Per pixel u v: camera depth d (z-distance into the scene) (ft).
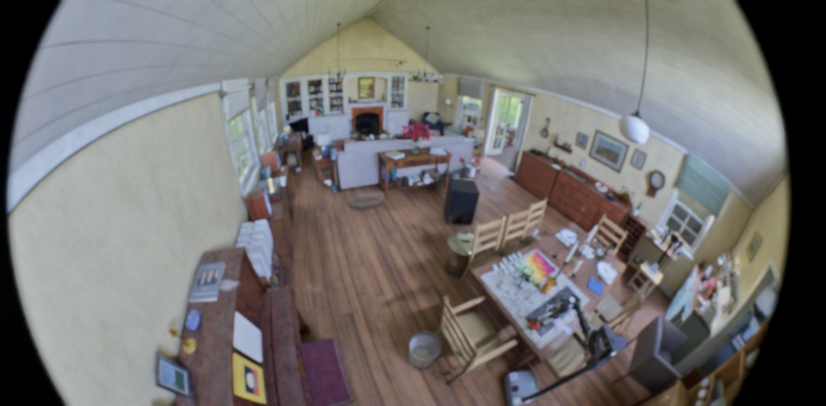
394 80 24.492
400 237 11.340
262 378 2.827
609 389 3.646
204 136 4.778
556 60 9.698
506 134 32.027
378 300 8.125
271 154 11.060
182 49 2.022
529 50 10.795
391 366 5.890
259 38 4.962
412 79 25.093
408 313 7.677
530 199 15.121
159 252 2.430
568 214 12.717
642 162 7.905
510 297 5.492
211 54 3.215
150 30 0.973
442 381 5.430
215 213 5.211
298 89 21.009
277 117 18.684
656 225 7.278
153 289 2.001
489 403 4.613
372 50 22.297
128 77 1.155
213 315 2.809
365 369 5.745
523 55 11.761
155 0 0.673
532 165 15.309
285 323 4.483
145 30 0.888
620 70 6.113
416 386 5.309
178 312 2.486
